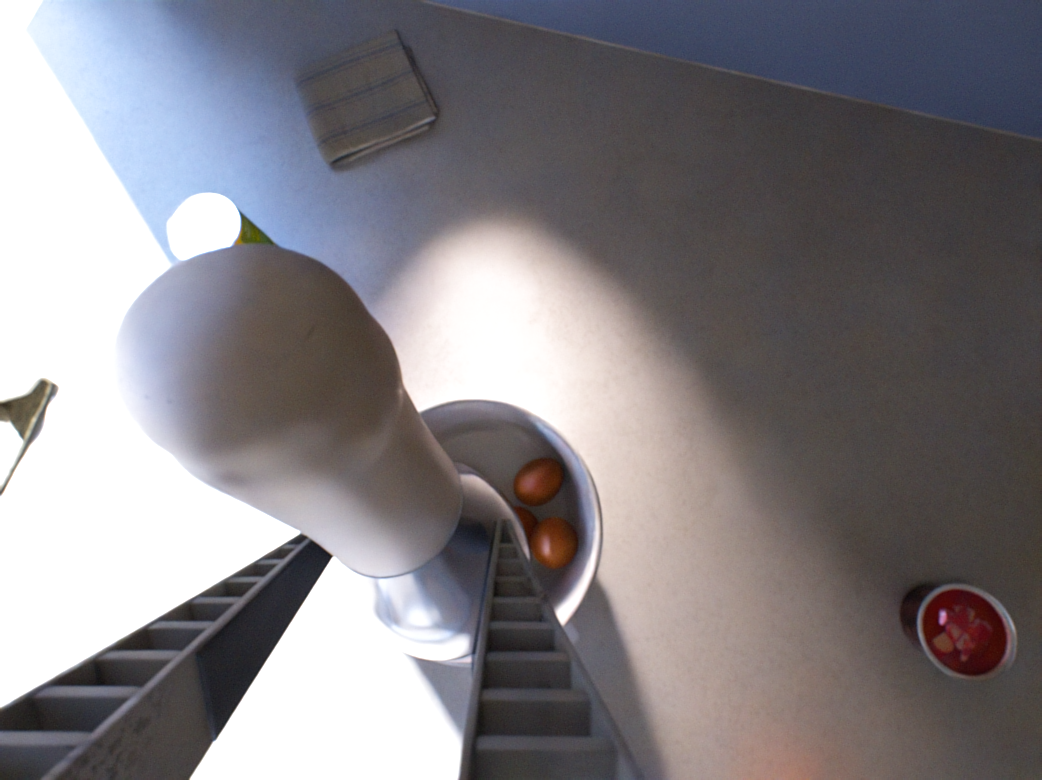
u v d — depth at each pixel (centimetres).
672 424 50.1
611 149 56.5
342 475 6.4
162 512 51.2
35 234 58.5
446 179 56.9
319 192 57.5
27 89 62.6
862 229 53.0
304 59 61.2
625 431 50.2
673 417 50.2
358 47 59.2
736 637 46.0
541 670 7.7
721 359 51.1
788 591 46.5
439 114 58.7
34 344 55.8
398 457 7.7
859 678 44.8
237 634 9.2
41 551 51.2
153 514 51.3
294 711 46.9
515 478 44.4
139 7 64.2
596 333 52.4
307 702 46.9
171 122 60.5
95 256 57.5
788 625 45.9
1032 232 51.9
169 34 63.1
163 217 58.0
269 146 59.1
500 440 47.7
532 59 59.4
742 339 51.4
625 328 52.3
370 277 55.1
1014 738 43.3
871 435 48.8
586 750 6.0
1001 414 48.5
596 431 50.4
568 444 35.1
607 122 57.2
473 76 59.4
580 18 57.3
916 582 46.0
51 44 63.8
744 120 56.3
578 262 54.1
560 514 46.0
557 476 43.0
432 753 45.5
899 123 55.1
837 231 53.1
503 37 60.3
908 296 51.3
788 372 50.5
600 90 58.1
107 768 6.5
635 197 55.2
